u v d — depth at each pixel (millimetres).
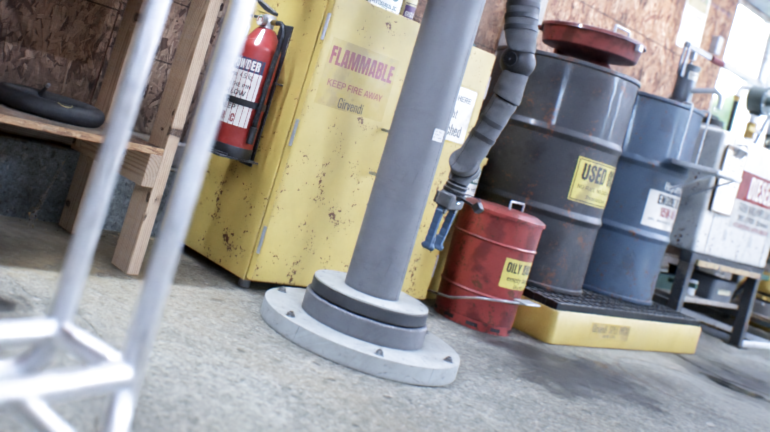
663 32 4963
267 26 2579
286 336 2156
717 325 5045
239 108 2525
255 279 2495
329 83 2554
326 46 2525
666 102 3718
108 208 2761
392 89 2724
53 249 2336
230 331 2076
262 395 1713
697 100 5345
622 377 2891
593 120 3337
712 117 4163
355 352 2069
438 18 2307
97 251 2458
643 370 3117
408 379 2082
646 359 3351
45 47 2675
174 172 2895
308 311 2270
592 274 3704
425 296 2985
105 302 2008
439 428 1834
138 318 883
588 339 3230
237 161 2663
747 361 4082
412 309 2253
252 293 2514
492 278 2942
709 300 4300
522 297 3180
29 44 2641
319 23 2542
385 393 1960
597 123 3342
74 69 2746
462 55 2304
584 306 3202
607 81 3346
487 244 2956
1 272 1997
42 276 2062
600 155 3359
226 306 2288
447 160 2944
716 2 5301
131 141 2271
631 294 3705
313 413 1699
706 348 4102
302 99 2516
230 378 1755
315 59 2518
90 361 903
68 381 806
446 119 2305
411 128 2288
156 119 2387
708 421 2633
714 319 5411
